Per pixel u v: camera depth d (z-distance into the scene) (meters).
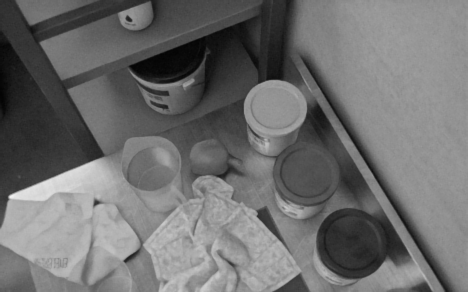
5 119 2.102
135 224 1.077
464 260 0.846
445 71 0.695
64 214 1.060
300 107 1.039
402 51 0.774
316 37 1.049
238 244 1.017
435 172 0.822
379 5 0.783
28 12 1.085
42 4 1.093
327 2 0.941
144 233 1.068
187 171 1.123
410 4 0.709
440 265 0.934
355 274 0.900
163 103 1.321
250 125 1.035
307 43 1.106
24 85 2.167
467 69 0.651
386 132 0.926
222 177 1.115
